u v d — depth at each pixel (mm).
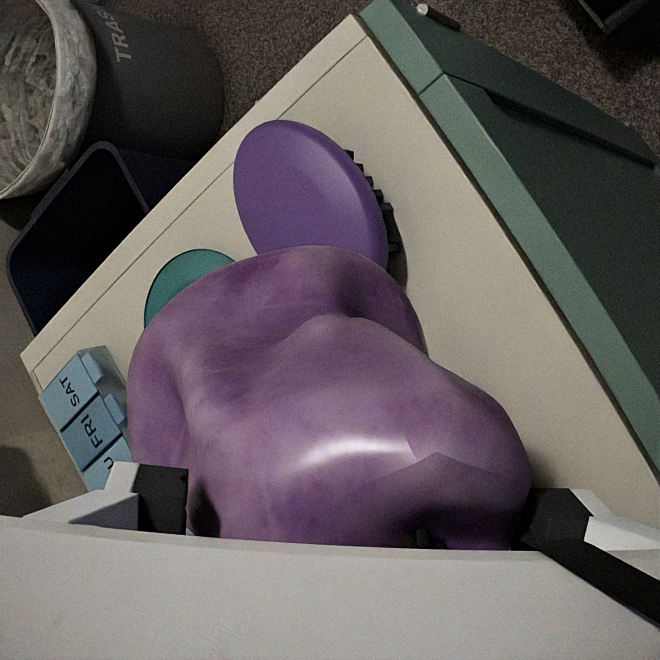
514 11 1169
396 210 409
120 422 485
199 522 160
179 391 211
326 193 389
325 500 148
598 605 103
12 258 1225
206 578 101
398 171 406
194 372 186
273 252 238
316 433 151
